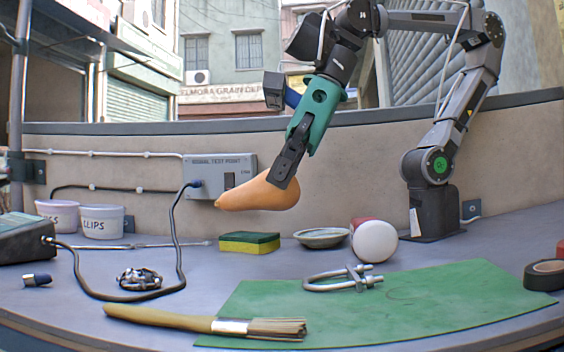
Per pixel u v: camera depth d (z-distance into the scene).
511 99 0.776
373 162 0.787
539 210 0.653
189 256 0.611
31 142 0.891
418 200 0.634
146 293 0.403
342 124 0.814
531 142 0.748
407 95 3.406
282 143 0.820
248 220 0.789
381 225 0.521
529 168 0.735
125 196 0.831
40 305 0.308
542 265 0.315
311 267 0.528
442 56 2.174
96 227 0.704
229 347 0.266
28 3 0.915
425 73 2.649
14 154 0.806
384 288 0.395
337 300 0.374
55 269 0.450
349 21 0.668
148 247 0.666
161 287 0.431
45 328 0.266
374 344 0.257
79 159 0.865
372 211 0.763
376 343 0.257
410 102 3.275
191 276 0.490
